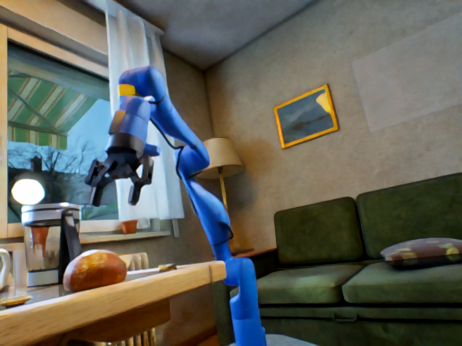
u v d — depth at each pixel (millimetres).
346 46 2220
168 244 2136
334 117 2219
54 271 821
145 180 561
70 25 1912
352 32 2200
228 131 2848
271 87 2591
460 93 1784
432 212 1650
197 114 2827
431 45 1892
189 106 2755
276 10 2425
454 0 1835
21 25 1734
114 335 486
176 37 2546
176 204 2068
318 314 1337
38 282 804
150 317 549
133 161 586
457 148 1774
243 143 2731
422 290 1097
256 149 2640
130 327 512
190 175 945
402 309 1145
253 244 2588
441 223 1610
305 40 2427
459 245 1222
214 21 2434
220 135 2905
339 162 2190
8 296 634
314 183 2294
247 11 2385
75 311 378
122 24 2009
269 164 2548
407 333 1141
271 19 2517
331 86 2267
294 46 2484
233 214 2742
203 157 902
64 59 1912
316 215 2061
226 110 2882
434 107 1858
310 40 2400
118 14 2021
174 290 516
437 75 1861
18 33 1712
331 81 2270
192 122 2731
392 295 1154
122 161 582
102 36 2105
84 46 1981
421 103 1902
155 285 487
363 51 2143
